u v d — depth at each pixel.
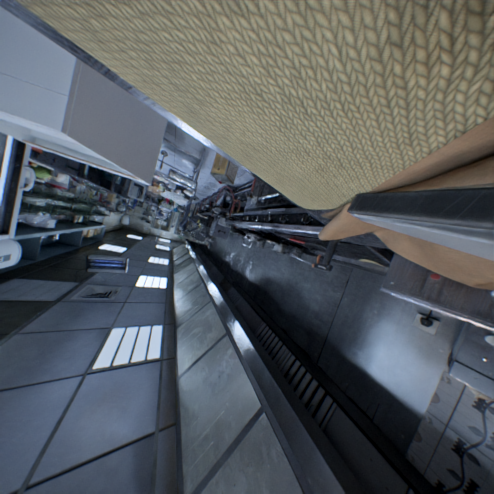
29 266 2.318
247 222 1.256
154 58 0.099
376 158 0.121
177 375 1.388
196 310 2.117
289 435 0.781
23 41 0.542
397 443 0.850
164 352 1.607
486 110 0.073
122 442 0.916
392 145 0.106
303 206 0.283
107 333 1.608
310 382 1.241
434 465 0.741
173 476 0.853
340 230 0.249
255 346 1.204
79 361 1.268
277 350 1.558
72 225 3.487
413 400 0.838
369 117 0.093
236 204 3.193
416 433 0.806
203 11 0.070
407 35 0.059
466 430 0.694
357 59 0.070
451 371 0.564
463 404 0.714
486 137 0.081
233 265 3.264
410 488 0.730
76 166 3.450
